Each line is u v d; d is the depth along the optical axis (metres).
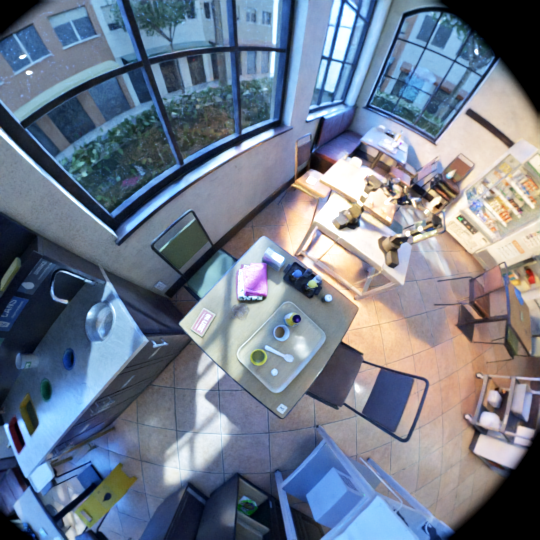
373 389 0.653
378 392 0.615
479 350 0.965
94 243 0.619
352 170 1.201
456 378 0.926
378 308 1.382
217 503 0.632
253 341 0.712
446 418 0.776
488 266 1.262
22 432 0.317
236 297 0.802
